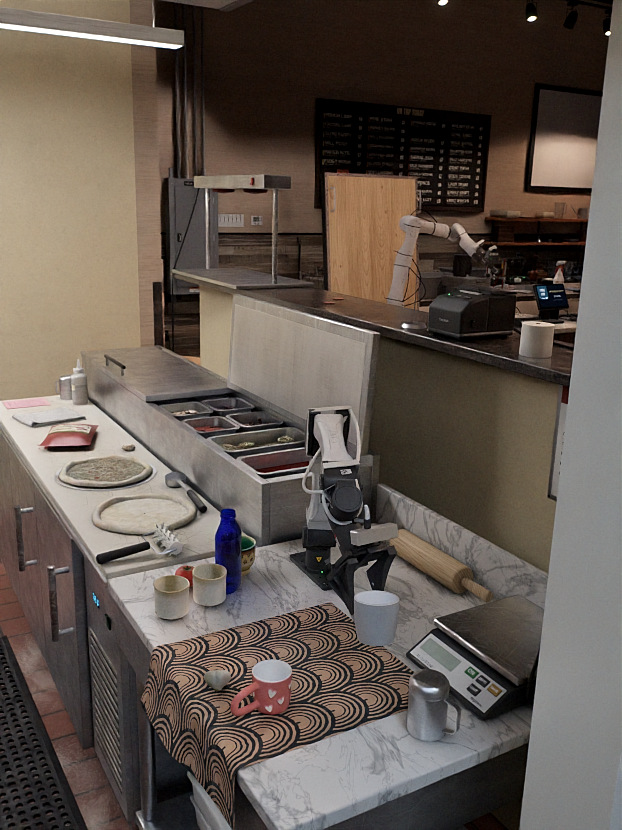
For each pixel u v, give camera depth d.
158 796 2.211
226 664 1.606
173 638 1.697
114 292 4.868
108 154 4.654
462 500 2.434
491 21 9.320
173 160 7.852
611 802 1.116
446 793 1.390
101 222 4.728
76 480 2.552
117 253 4.820
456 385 2.398
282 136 8.364
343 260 5.202
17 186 4.451
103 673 2.235
